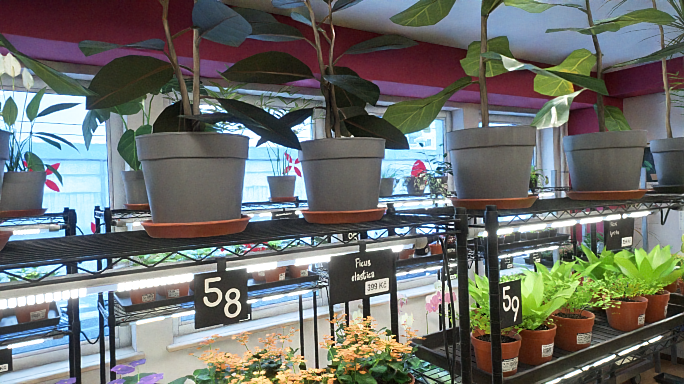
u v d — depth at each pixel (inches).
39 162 68.82
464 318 33.55
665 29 133.85
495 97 158.04
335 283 27.39
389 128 37.08
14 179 61.91
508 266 112.48
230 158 27.58
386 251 29.37
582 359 43.21
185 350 112.35
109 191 109.12
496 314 35.36
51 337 63.48
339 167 32.32
